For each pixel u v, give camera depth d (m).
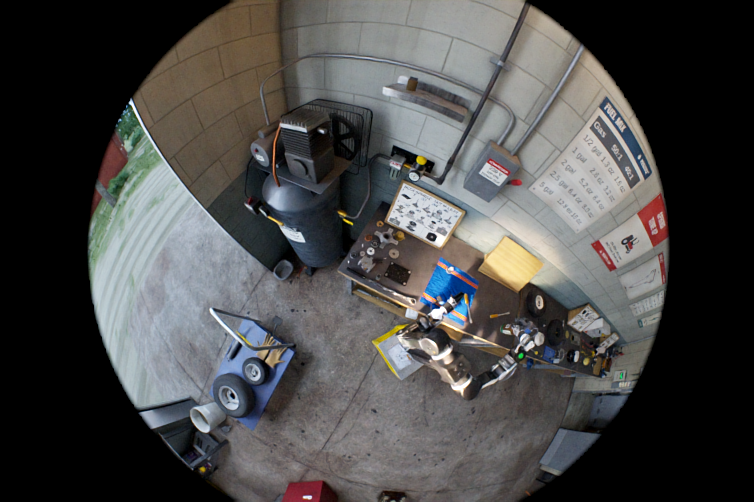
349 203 1.573
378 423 1.288
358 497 0.693
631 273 0.420
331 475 0.860
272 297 1.711
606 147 0.252
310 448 1.024
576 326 1.067
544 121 0.404
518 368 1.664
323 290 1.844
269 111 0.785
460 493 0.682
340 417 1.273
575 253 0.752
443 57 0.408
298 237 1.154
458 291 1.116
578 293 0.952
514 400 1.443
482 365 1.673
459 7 0.179
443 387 1.532
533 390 1.498
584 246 0.669
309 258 1.506
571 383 1.486
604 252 0.563
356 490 0.764
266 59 0.485
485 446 1.122
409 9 0.250
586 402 1.179
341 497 0.664
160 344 1.010
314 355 1.536
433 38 0.346
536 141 0.496
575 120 0.299
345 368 1.527
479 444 1.148
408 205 1.145
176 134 0.345
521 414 1.324
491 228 1.052
